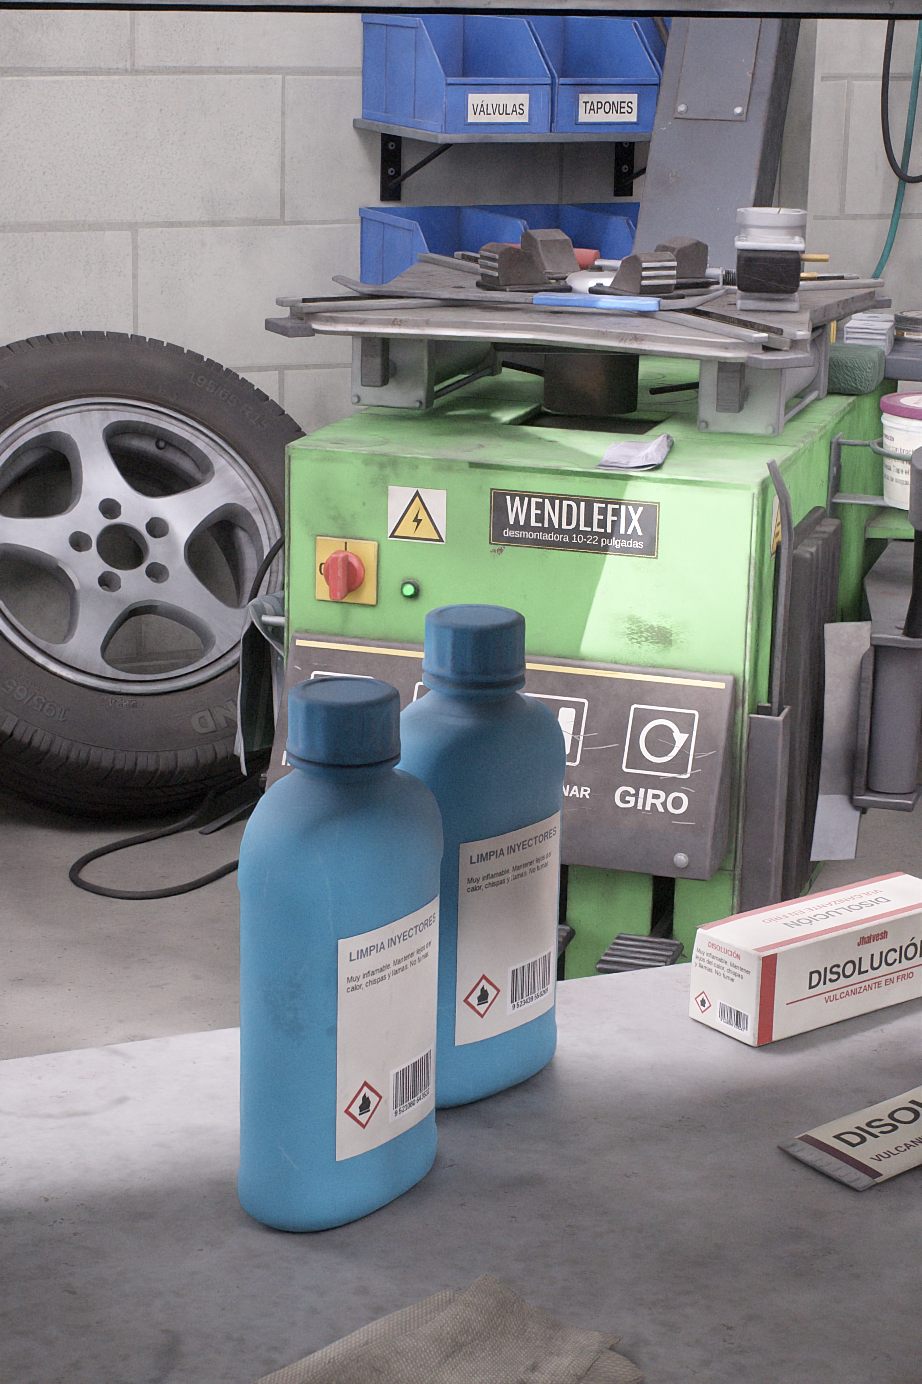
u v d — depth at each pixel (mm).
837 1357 737
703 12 487
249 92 3645
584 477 2620
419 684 2693
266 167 3681
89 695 3287
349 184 3736
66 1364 724
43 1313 750
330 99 3693
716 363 2712
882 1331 751
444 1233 803
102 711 3279
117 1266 778
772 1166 852
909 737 2779
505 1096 898
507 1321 738
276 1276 774
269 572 3449
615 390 2844
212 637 3392
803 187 3947
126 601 3375
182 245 3662
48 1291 762
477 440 2750
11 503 3658
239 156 3662
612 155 3884
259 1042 784
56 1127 866
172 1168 840
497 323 2653
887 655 2761
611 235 3716
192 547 3778
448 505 2669
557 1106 892
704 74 3322
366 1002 786
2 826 3387
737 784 2653
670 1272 782
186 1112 880
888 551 3193
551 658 2668
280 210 3706
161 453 3520
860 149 3953
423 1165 826
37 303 3602
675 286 2862
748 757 2647
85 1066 913
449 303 2746
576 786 2630
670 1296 768
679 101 3321
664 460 2667
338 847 767
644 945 2640
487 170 3812
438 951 821
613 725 2634
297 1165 789
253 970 780
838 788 2799
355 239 3759
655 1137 870
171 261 3661
